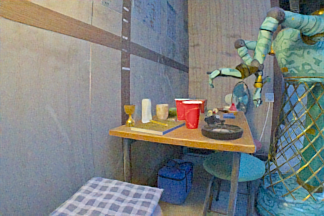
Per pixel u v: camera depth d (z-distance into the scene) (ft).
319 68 2.180
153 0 3.466
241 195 3.512
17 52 1.235
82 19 1.852
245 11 5.201
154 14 3.539
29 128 1.361
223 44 5.609
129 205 1.321
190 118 2.299
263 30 1.925
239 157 1.741
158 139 1.962
